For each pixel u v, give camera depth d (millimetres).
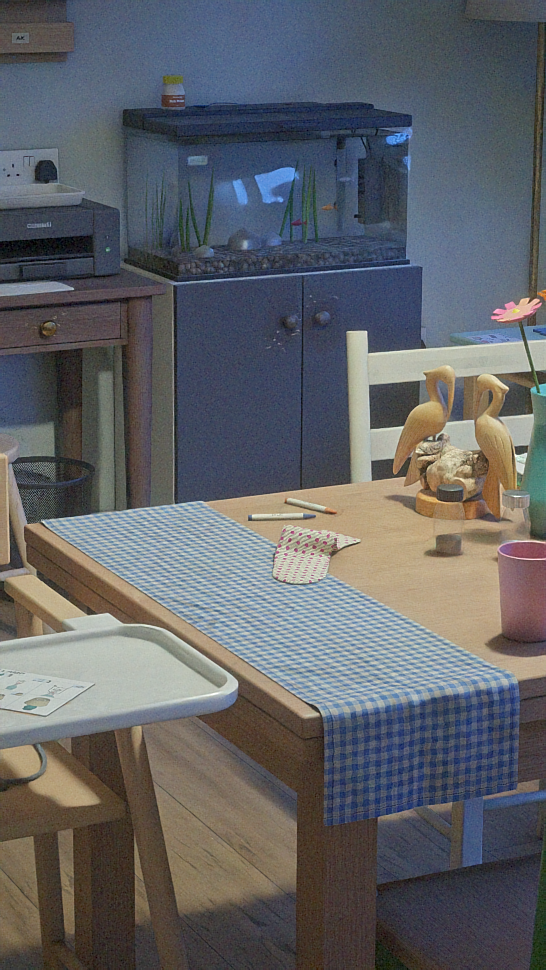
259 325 5071
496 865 2634
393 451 3529
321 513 3014
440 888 2572
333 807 2298
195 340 5006
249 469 5145
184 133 4912
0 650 2447
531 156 5736
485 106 5639
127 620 2667
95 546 2851
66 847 3764
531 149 5731
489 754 2374
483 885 2581
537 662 2432
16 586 2726
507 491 2795
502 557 2481
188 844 3779
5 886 3615
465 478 2969
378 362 3495
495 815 3906
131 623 2656
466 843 3271
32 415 5269
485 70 5615
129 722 2255
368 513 3016
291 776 2464
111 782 2989
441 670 2400
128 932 3056
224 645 2478
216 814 3903
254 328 5067
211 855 3736
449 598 2652
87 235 4818
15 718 2264
